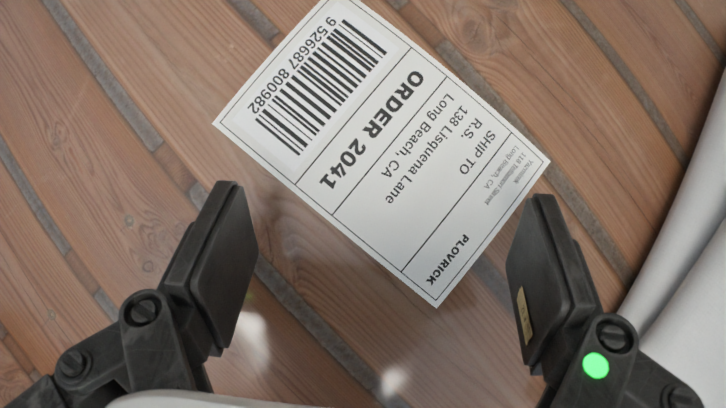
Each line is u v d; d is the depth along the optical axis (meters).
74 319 0.152
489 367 0.158
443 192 0.156
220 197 0.106
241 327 0.155
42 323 0.152
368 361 0.157
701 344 0.122
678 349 0.124
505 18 0.158
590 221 0.159
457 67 0.157
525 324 0.101
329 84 0.155
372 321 0.157
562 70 0.159
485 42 0.157
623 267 0.160
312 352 0.156
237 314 0.112
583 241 0.159
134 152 0.153
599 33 0.159
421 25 0.156
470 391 0.158
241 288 0.116
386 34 0.155
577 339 0.080
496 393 0.159
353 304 0.156
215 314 0.097
